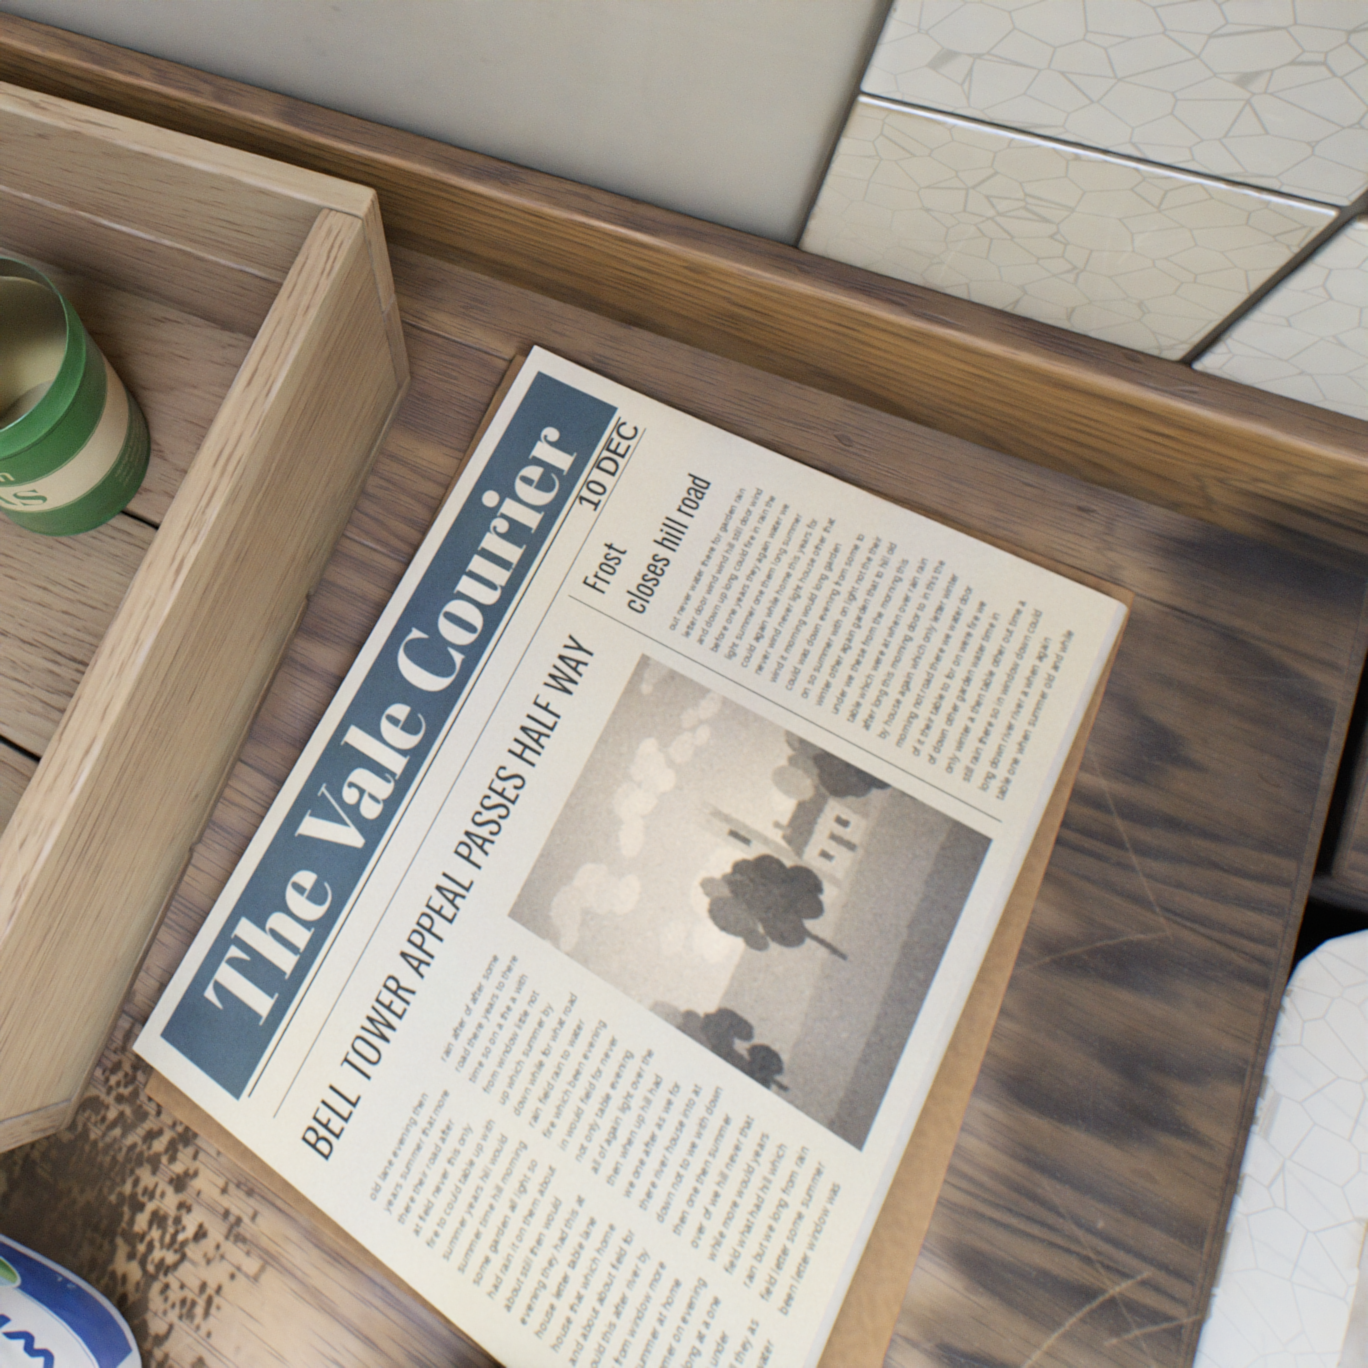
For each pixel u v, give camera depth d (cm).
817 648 40.8
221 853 44.7
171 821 40.8
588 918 39.3
